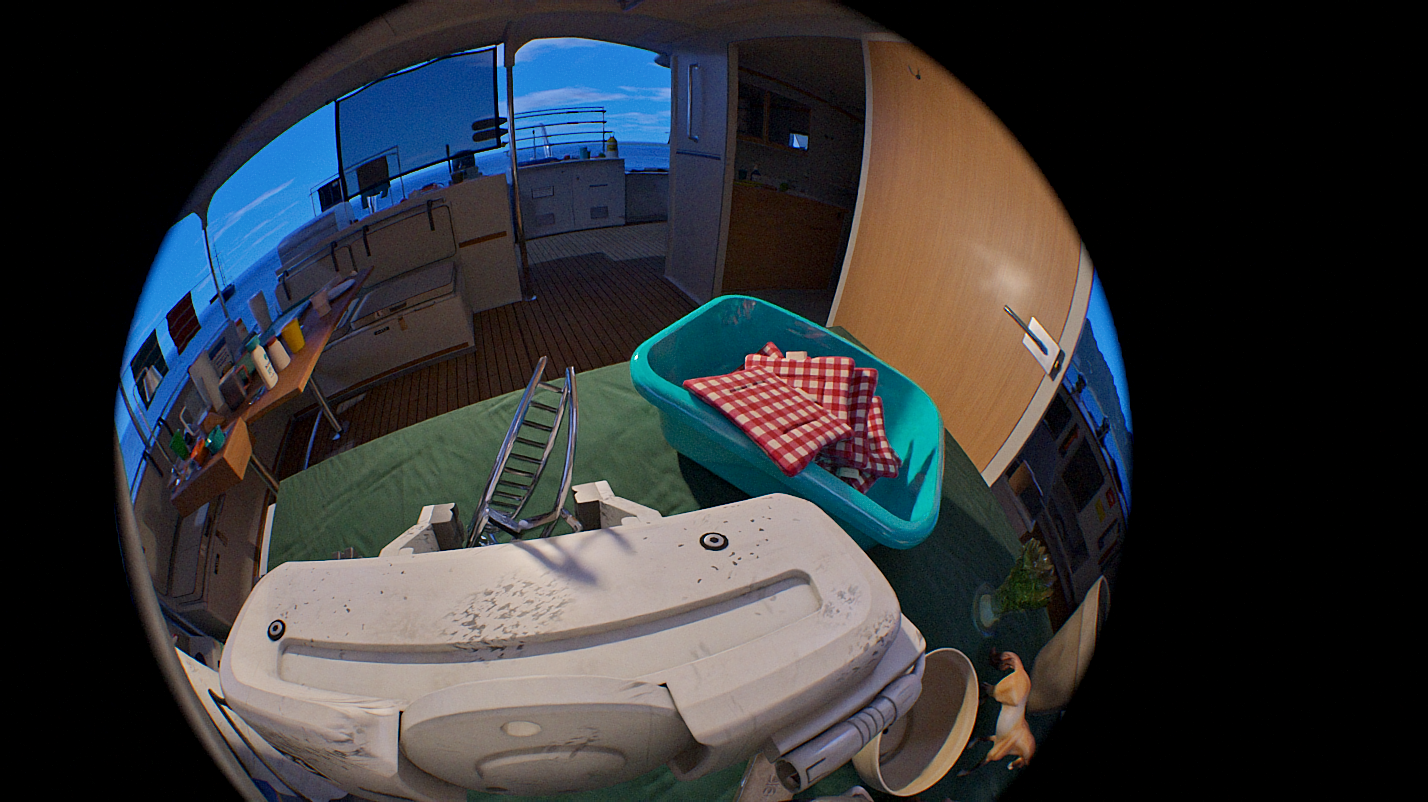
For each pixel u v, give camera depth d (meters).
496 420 0.539
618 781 0.067
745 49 0.861
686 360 0.485
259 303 0.840
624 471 0.477
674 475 0.473
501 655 0.067
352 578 0.080
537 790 0.055
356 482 0.463
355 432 1.527
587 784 0.057
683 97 1.296
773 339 0.525
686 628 0.075
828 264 2.250
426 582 0.083
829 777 0.212
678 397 0.357
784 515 0.108
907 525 0.256
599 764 0.051
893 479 0.416
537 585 0.085
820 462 0.384
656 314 2.111
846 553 0.087
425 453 0.499
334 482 0.462
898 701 0.050
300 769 0.103
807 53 0.622
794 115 1.400
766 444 0.292
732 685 0.057
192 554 0.497
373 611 0.071
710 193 1.638
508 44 0.730
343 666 0.055
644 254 2.858
